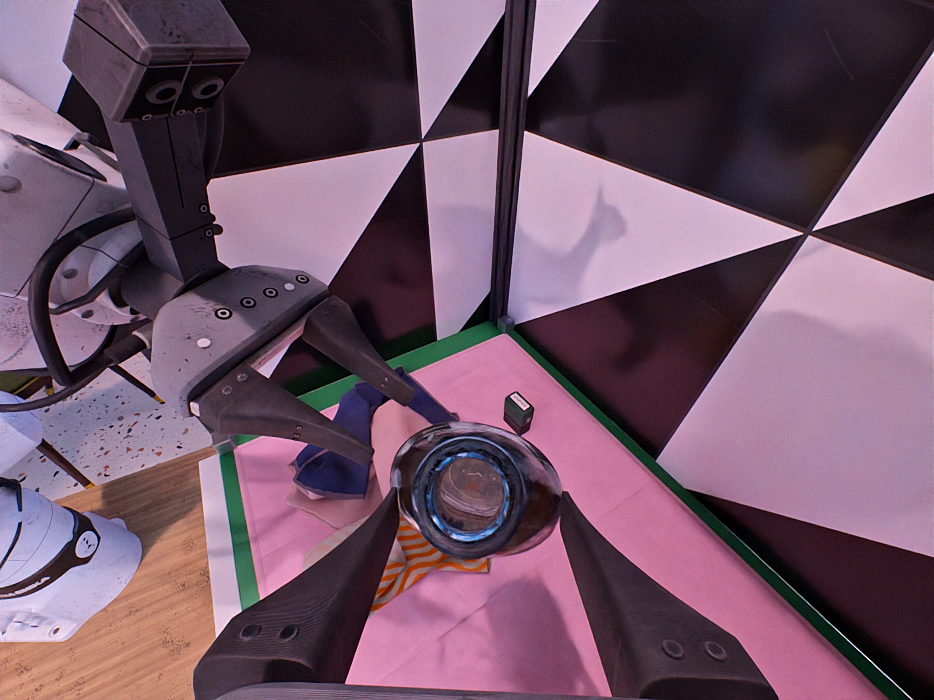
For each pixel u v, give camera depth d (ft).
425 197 1.946
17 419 1.502
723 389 1.489
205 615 1.974
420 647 1.411
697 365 1.549
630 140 1.444
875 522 1.204
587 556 0.409
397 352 2.513
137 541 2.222
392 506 0.514
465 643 1.419
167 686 1.772
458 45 1.605
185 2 0.415
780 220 1.129
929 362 0.968
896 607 1.241
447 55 1.605
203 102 0.514
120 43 0.381
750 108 1.094
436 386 2.343
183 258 0.632
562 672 1.357
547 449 2.017
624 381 1.950
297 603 0.331
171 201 0.567
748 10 1.020
